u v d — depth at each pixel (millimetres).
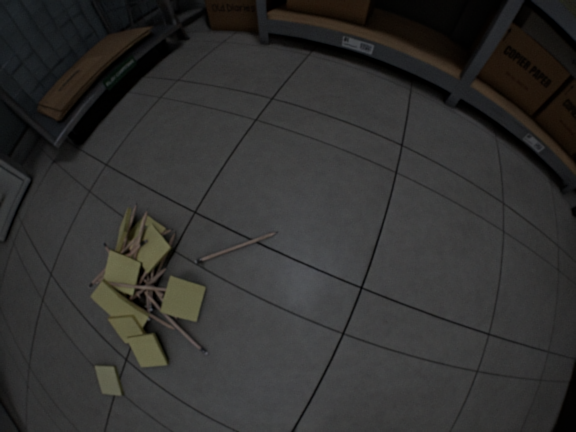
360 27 581
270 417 324
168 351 366
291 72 638
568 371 250
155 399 323
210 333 384
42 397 255
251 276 424
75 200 486
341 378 353
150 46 584
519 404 264
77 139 530
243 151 524
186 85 630
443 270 422
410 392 332
